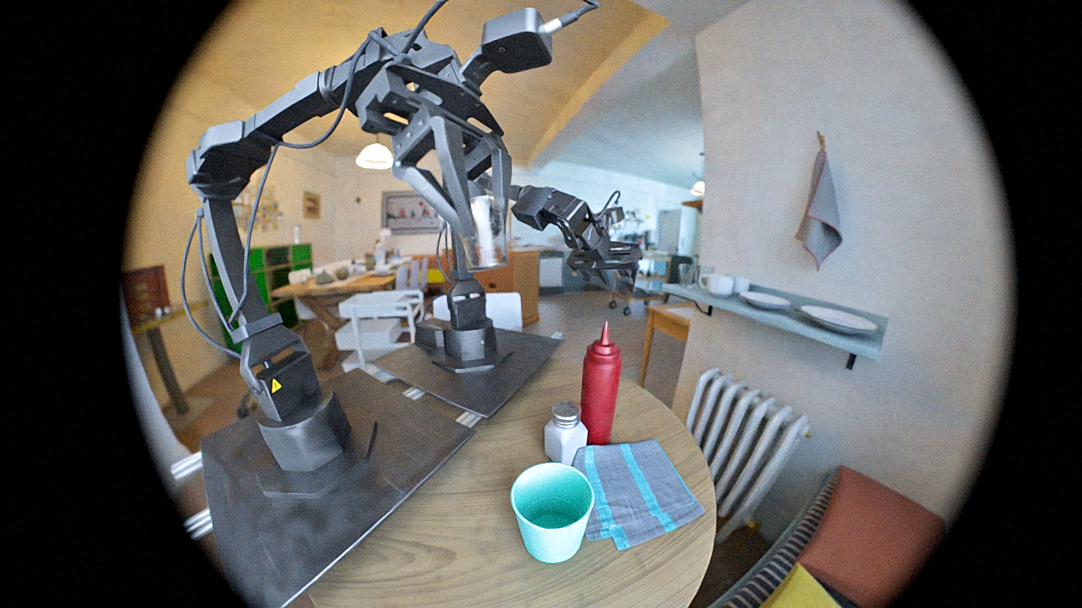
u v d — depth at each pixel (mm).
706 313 945
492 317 942
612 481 281
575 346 2472
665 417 420
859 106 308
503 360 572
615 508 239
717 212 887
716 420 699
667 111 2401
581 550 187
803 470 508
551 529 146
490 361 547
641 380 1627
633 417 425
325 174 2862
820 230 479
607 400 327
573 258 486
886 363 335
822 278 526
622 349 2430
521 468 303
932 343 220
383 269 1738
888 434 289
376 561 128
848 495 245
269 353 175
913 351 267
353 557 121
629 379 1868
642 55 1283
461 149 138
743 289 723
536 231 4907
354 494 179
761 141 646
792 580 151
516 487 188
